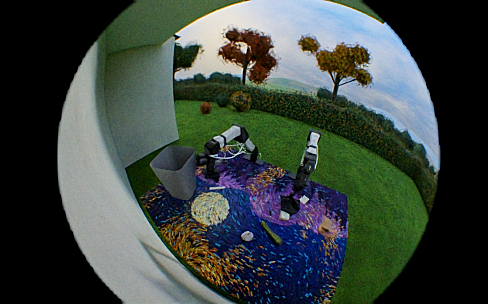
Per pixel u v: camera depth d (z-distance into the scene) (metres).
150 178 1.891
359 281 0.427
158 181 1.875
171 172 0.512
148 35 0.811
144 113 2.057
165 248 0.897
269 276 0.377
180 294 0.237
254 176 0.972
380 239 0.858
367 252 0.797
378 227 1.096
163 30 0.898
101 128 0.626
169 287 0.234
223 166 1.043
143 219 0.992
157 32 0.870
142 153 2.337
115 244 0.155
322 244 0.499
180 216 0.604
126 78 1.239
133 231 0.445
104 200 0.273
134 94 1.619
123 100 1.425
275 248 0.509
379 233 0.977
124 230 0.324
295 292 0.281
